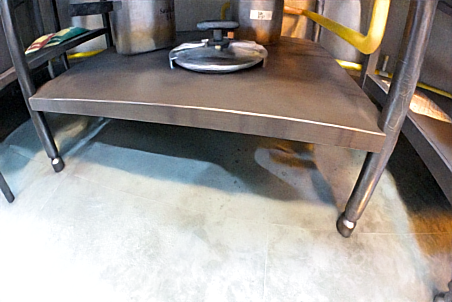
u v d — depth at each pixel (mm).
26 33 905
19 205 364
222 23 422
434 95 551
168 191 451
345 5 686
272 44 614
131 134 617
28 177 441
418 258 302
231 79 365
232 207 424
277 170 510
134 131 630
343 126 256
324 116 273
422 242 327
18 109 811
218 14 808
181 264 328
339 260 329
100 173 480
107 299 265
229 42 447
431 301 234
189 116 292
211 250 351
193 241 363
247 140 603
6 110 818
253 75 384
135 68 430
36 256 284
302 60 490
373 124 264
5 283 221
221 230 383
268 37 580
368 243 347
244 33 579
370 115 285
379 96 531
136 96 313
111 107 310
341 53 785
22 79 322
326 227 384
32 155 517
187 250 348
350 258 329
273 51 542
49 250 302
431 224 355
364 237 358
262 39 578
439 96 554
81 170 483
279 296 290
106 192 435
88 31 656
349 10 691
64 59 820
